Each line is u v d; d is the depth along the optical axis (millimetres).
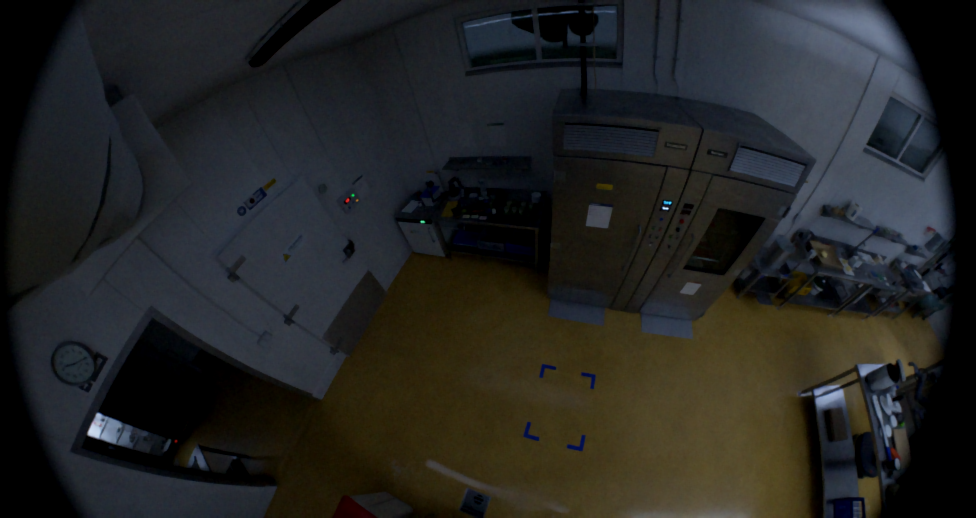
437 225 3178
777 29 645
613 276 2232
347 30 1454
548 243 3598
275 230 1817
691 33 1111
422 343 2857
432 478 1785
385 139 3077
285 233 1919
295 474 1801
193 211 1154
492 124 2540
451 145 2940
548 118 2270
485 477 1740
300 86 1763
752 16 713
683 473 1292
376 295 3264
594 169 1523
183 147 973
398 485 1752
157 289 918
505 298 3088
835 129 749
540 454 1804
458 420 2166
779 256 1637
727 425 1400
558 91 2018
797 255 1801
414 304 3293
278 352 1986
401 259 3842
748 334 1887
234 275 1494
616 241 1906
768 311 1936
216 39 475
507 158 2809
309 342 2364
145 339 1914
